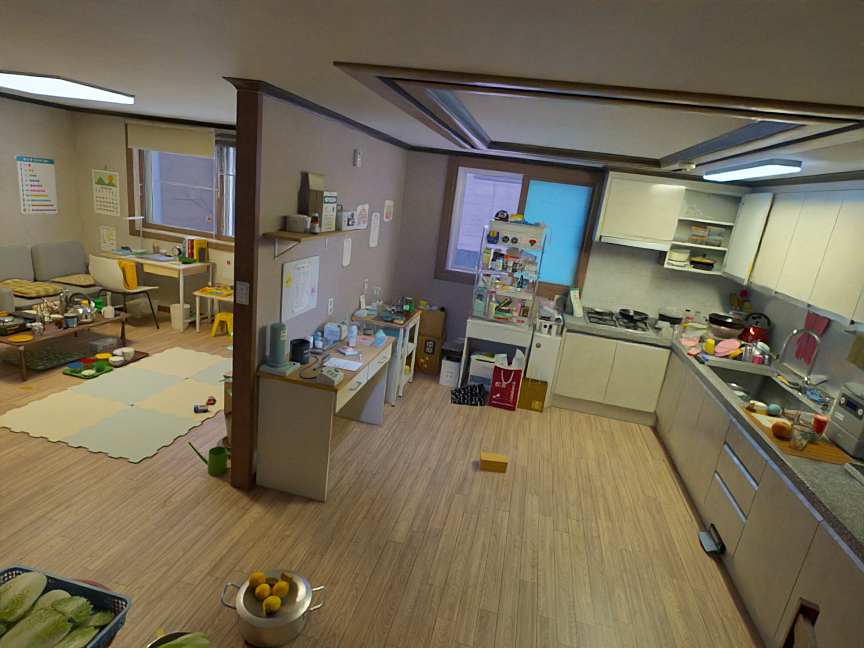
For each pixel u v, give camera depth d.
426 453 3.608
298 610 2.022
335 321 3.859
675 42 1.106
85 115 5.645
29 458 2.975
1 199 5.081
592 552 2.794
